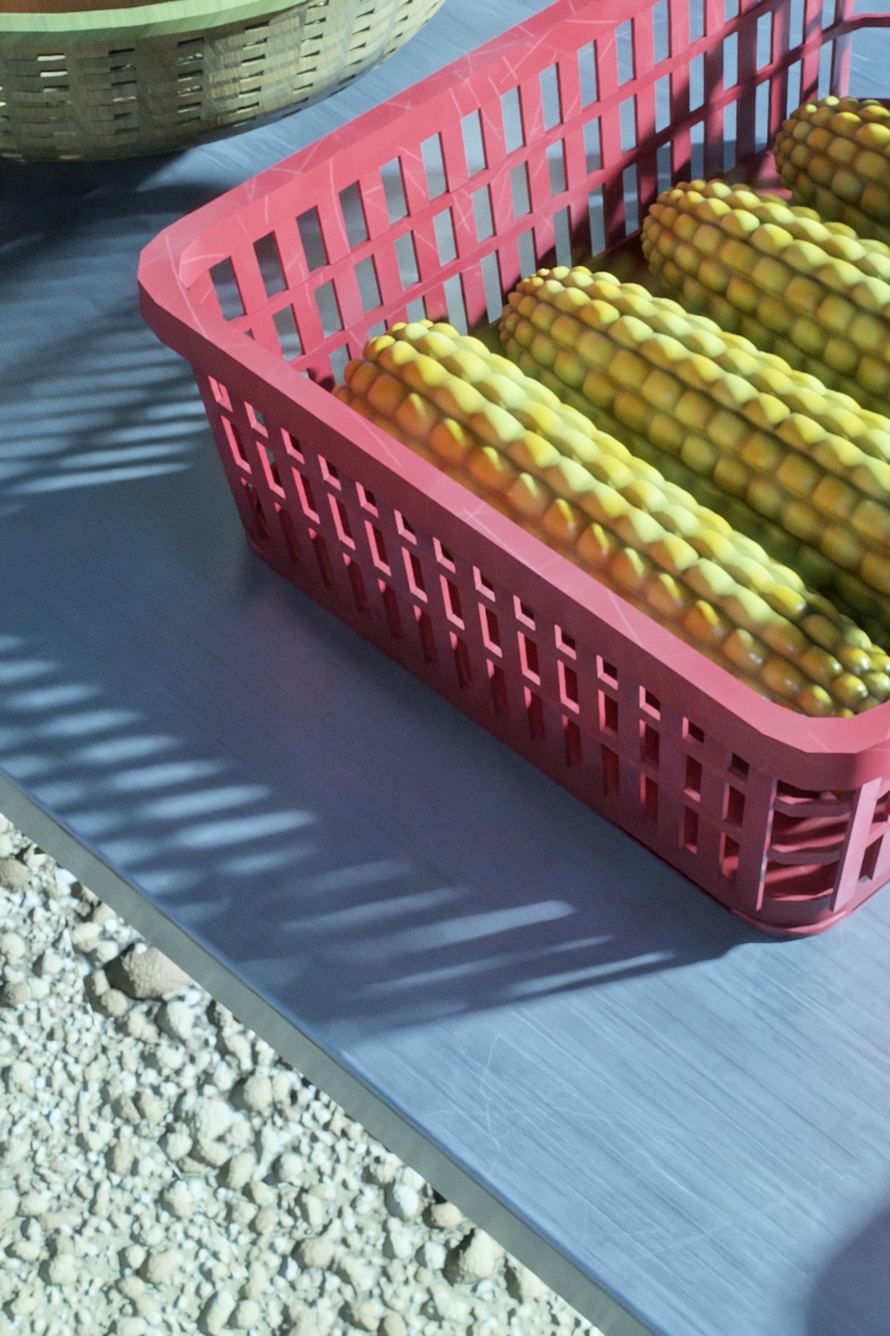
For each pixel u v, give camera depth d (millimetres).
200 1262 1060
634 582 805
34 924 1160
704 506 851
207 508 887
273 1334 1041
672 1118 744
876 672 785
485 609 855
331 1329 1042
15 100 919
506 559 742
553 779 816
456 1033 761
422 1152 747
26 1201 1077
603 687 758
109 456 902
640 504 816
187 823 807
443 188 986
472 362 848
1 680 842
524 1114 745
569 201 924
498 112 886
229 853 800
